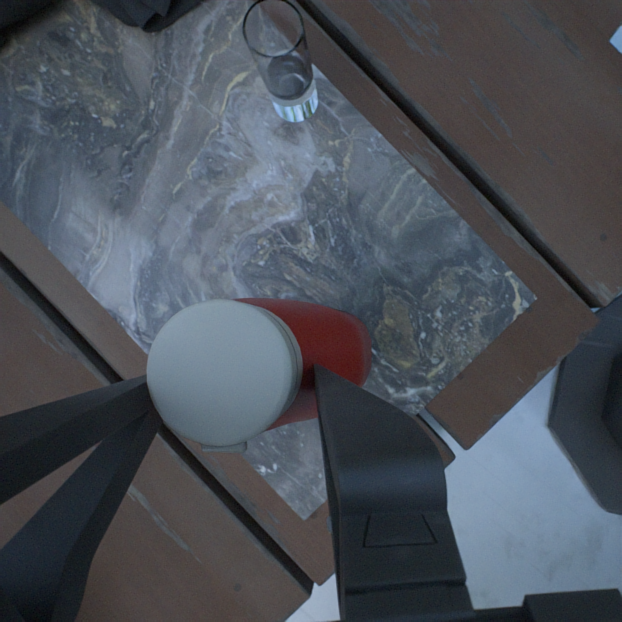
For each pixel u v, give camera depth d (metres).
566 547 0.348
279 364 0.118
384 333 0.296
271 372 0.118
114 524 0.297
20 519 0.297
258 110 0.298
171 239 0.298
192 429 0.118
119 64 0.299
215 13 0.299
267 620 0.295
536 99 0.298
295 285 0.297
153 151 0.298
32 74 0.299
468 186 0.298
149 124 0.298
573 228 0.297
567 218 0.297
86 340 0.314
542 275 0.297
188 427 0.118
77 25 0.299
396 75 0.299
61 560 0.094
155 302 0.297
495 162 0.298
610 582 0.348
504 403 0.296
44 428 0.088
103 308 0.298
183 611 0.296
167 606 0.296
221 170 0.298
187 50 0.299
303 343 0.142
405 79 0.299
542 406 0.349
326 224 0.297
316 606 0.348
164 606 0.296
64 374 0.298
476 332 0.296
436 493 0.072
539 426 0.349
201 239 0.298
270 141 0.298
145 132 0.298
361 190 0.297
